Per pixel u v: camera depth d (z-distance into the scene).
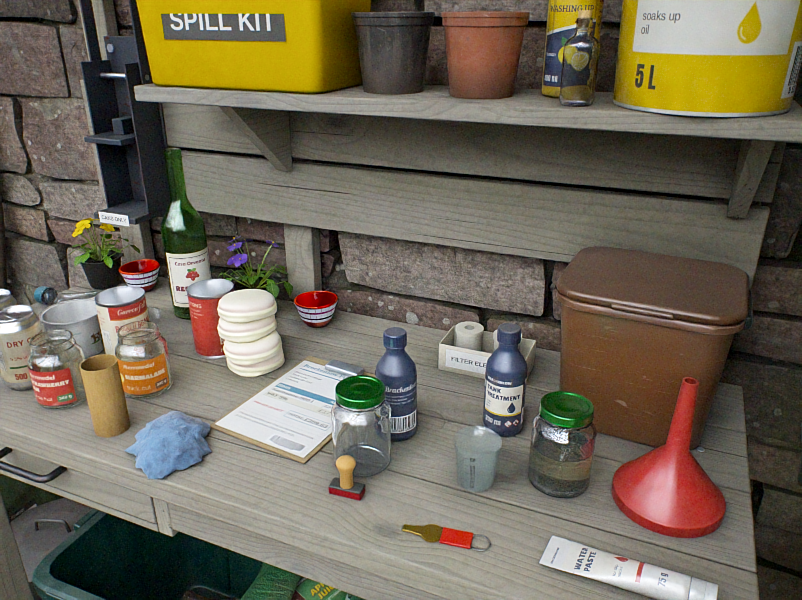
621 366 0.811
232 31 0.877
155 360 0.934
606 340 0.806
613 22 0.910
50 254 1.554
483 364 0.988
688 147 0.871
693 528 0.693
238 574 1.488
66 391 0.916
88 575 1.266
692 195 0.893
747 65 0.655
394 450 0.838
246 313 0.968
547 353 1.070
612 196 0.934
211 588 1.531
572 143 0.929
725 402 0.936
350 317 1.197
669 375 0.788
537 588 0.638
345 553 0.702
